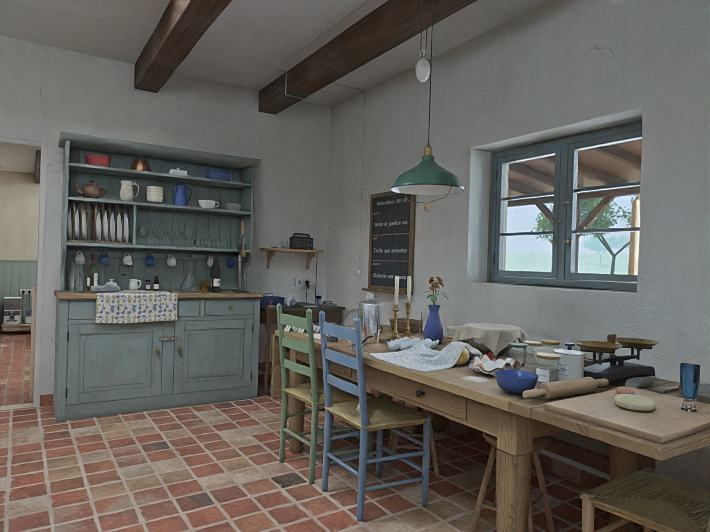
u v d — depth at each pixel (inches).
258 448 130.25
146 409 158.80
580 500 106.34
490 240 149.39
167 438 135.46
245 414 158.65
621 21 109.02
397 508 100.36
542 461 122.51
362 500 94.76
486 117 140.71
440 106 156.65
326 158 213.06
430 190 112.87
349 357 97.01
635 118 112.66
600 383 74.66
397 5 123.02
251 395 176.78
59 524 90.64
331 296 209.94
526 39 129.95
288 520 94.40
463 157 147.76
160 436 136.75
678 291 98.10
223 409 163.24
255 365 177.36
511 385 69.77
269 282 200.69
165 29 133.85
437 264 156.14
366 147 190.80
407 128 170.11
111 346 153.35
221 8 116.22
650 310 102.31
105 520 92.40
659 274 101.09
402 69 170.73
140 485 106.98
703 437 55.59
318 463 121.80
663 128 101.14
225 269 189.63
